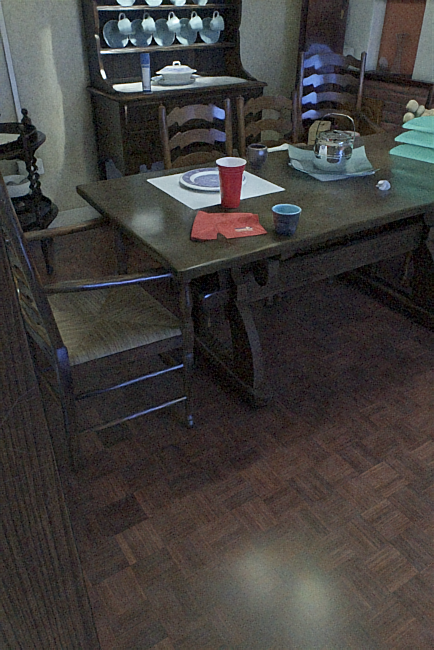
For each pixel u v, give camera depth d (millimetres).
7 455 269
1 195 1227
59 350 1515
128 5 3030
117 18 3069
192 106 2419
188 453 1856
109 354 1618
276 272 1725
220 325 2556
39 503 297
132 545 1551
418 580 1463
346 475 1776
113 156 3178
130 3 3036
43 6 2868
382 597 1422
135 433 1938
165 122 2344
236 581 1458
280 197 1879
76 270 3041
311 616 1378
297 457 1843
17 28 2850
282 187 1972
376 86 3655
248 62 3699
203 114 2460
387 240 2310
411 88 3428
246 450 1870
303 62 3343
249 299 2023
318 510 1657
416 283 2533
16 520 293
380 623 1364
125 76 3250
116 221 1705
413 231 2380
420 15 3380
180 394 2124
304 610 1392
